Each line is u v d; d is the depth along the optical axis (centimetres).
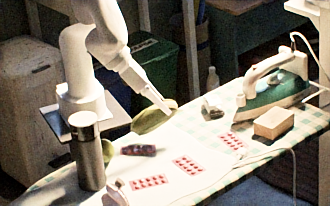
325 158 291.5
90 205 223.7
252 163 234.5
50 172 383.6
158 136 249.2
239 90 268.3
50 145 378.3
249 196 370.5
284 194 369.8
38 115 368.2
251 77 248.4
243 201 367.8
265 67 250.5
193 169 233.6
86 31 249.7
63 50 250.3
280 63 254.0
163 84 413.4
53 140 378.4
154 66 404.3
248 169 232.5
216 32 434.8
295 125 249.0
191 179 230.1
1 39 386.0
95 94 258.5
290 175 380.3
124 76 233.3
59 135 255.2
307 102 424.2
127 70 232.9
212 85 426.5
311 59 470.3
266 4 433.5
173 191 226.2
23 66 357.2
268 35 442.4
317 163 386.2
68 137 253.8
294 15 450.6
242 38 430.2
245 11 421.8
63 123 260.8
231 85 271.3
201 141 245.5
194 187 226.9
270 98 253.2
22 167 378.8
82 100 256.2
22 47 371.0
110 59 234.0
